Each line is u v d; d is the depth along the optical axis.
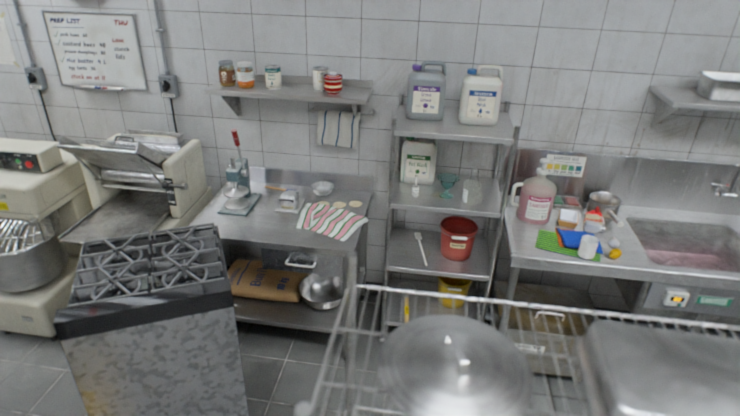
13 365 2.791
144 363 1.898
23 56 2.986
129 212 2.770
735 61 2.391
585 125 2.654
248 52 2.756
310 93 2.611
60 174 2.816
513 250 2.341
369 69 2.695
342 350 2.952
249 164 3.096
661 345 0.907
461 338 0.976
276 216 2.743
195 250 2.166
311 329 2.805
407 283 3.236
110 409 1.946
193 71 2.860
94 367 1.830
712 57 2.399
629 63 2.473
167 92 2.899
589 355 0.939
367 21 2.577
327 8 2.577
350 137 2.815
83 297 1.934
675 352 0.892
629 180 2.735
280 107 2.882
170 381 1.981
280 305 2.950
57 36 2.879
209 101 2.934
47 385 2.674
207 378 2.039
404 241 2.988
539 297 2.852
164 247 2.247
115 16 2.767
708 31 2.349
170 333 1.874
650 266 2.284
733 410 0.782
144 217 2.725
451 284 3.183
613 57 2.471
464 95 2.400
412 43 2.594
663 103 2.466
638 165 2.687
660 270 2.221
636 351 0.893
